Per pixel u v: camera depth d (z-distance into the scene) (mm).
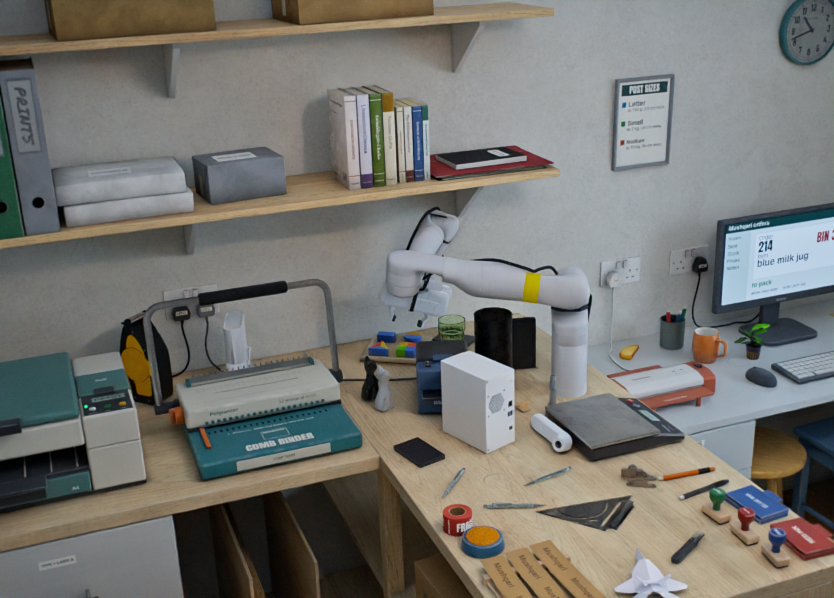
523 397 2710
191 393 2562
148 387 2714
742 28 3268
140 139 2705
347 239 3002
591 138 3192
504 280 2592
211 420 2494
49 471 2271
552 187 3196
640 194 3321
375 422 2603
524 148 3119
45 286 2733
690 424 2883
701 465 2351
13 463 2310
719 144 3372
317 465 2408
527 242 3224
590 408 2530
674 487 2265
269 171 2642
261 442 2427
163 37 2400
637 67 3174
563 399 2691
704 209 3430
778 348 3355
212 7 2445
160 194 2511
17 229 2379
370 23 2566
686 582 1946
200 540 3084
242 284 2928
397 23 2591
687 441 2458
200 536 3080
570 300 2592
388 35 2860
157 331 2729
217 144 2782
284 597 3031
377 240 3037
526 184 3160
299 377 2630
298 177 2852
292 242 2944
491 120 3052
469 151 2943
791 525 2078
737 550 2037
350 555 3343
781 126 3440
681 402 3013
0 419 2200
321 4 2521
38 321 2754
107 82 2633
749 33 3283
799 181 3539
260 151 2707
